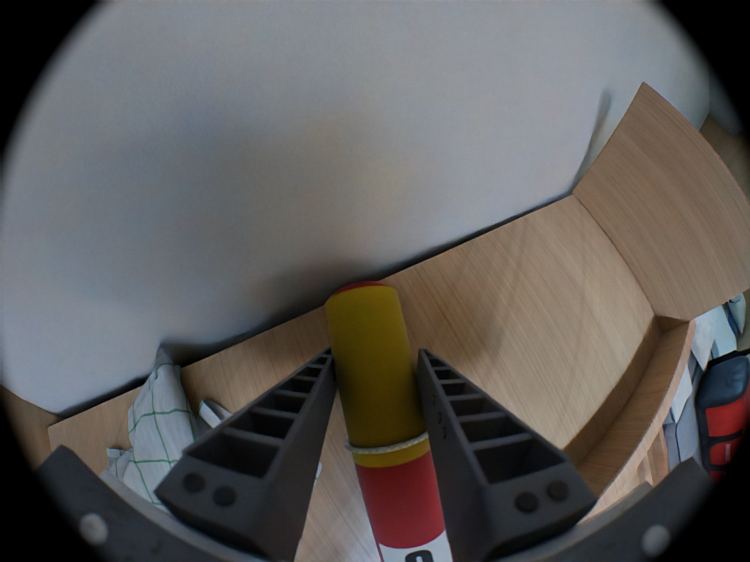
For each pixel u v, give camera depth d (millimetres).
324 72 63
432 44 65
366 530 81
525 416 106
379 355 86
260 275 116
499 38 66
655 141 79
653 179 96
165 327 107
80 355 75
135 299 83
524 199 169
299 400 63
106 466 68
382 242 138
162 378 92
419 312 134
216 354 121
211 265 96
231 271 104
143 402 96
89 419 83
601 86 99
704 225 61
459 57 72
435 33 61
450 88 82
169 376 96
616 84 99
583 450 91
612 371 111
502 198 155
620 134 107
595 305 134
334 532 79
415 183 114
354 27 53
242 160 73
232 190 79
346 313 93
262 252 105
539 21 58
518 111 102
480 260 149
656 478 280
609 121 133
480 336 128
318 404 67
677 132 57
